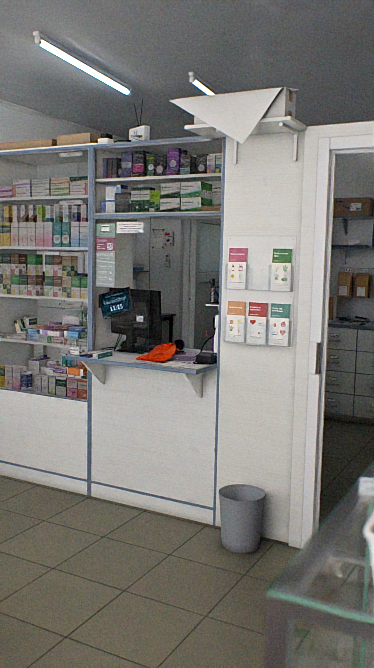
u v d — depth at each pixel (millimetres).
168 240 7084
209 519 3529
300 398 3187
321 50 3928
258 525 3201
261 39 3756
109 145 3628
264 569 3028
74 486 3966
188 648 2399
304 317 3141
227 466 3448
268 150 3186
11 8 3368
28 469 4136
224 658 2344
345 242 6215
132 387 3696
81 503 3791
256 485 3376
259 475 3363
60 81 4748
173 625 2548
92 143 3695
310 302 3120
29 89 4994
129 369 3695
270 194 3201
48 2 3278
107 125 6287
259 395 3323
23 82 4797
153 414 3644
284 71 4377
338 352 5829
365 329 5699
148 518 3593
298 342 3167
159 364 3365
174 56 4105
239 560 3113
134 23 3544
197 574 2966
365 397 5747
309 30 3593
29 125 5679
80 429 3904
